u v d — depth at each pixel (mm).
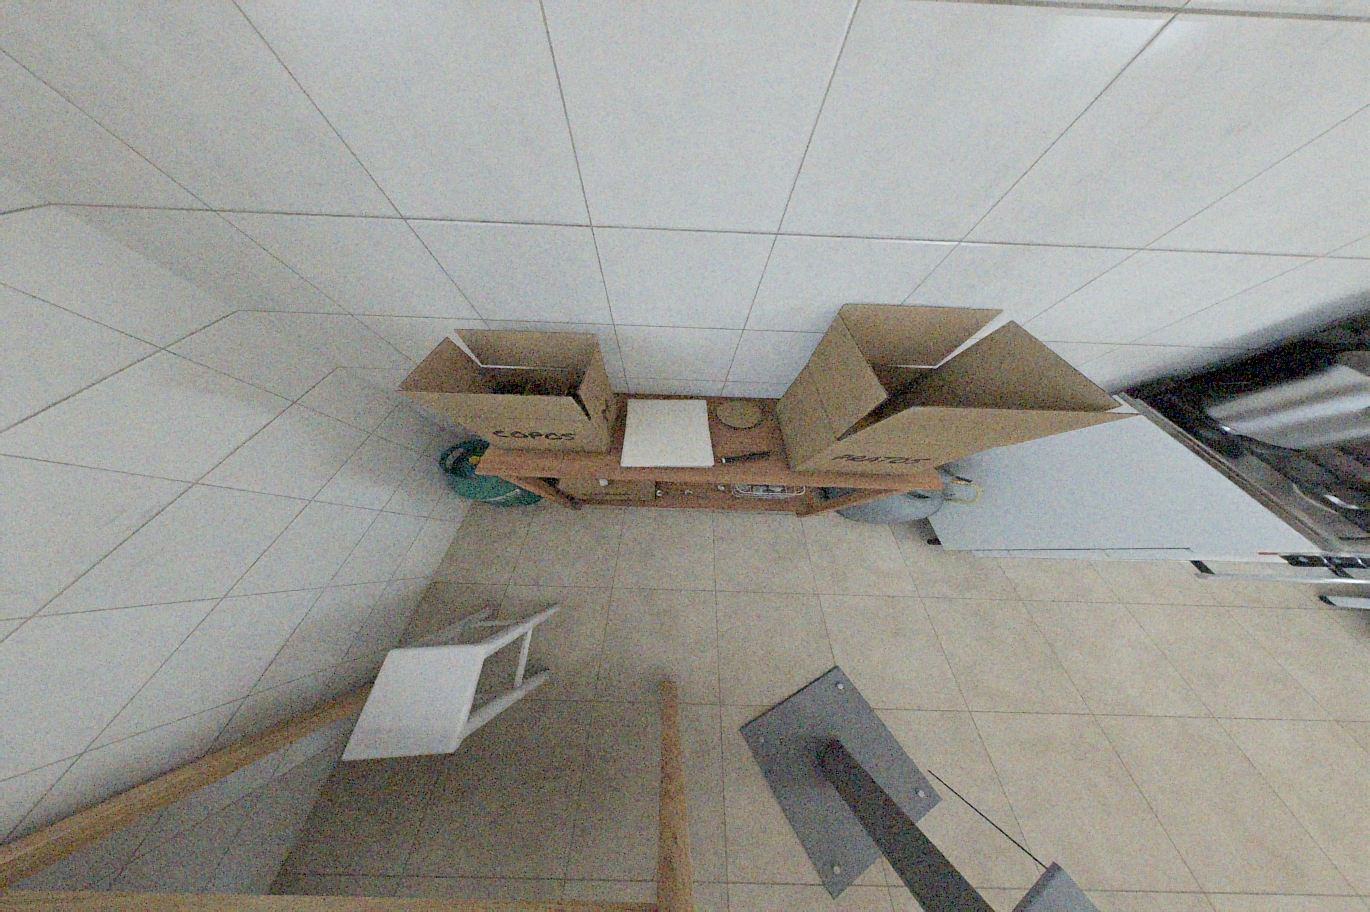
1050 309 525
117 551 472
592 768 827
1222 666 1018
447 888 699
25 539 404
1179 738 901
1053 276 465
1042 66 269
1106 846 767
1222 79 273
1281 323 540
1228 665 1021
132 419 478
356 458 822
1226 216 379
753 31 256
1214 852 766
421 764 822
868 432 444
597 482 989
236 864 632
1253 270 446
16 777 407
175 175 371
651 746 857
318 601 752
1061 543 819
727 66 275
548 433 600
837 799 797
